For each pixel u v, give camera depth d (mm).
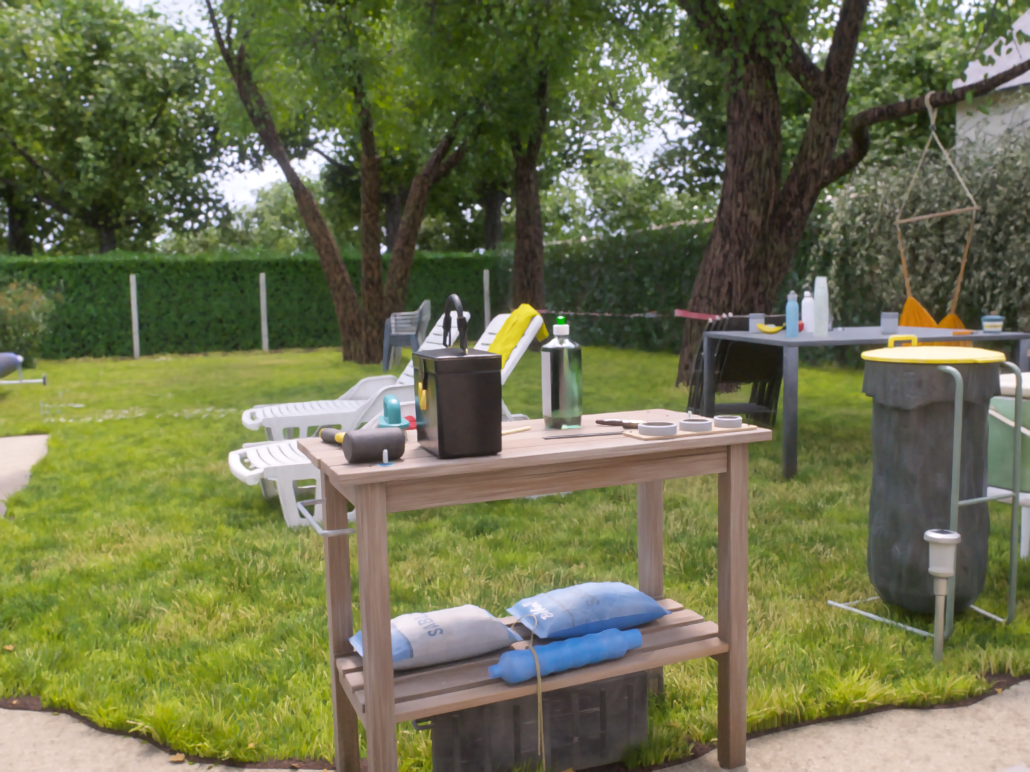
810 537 3518
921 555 2539
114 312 18289
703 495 4254
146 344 18556
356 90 12229
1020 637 2469
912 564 2546
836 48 8122
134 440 6544
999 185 8429
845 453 5244
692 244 13716
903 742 1942
